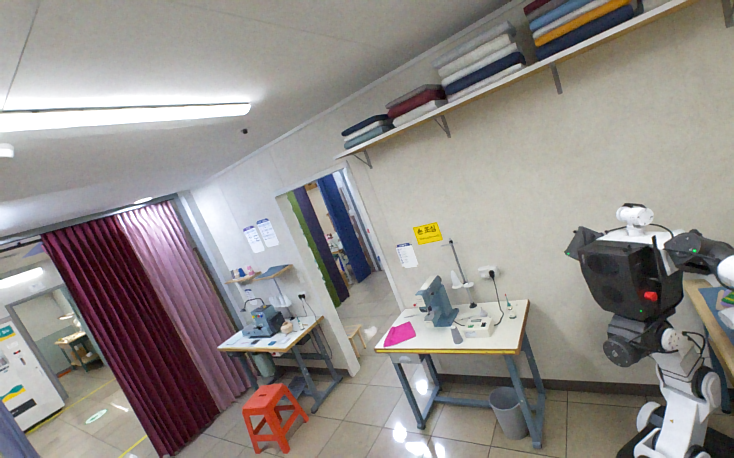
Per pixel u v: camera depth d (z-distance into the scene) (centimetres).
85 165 168.5
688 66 149.6
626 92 163.2
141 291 339.3
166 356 345.3
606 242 132.2
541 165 192.9
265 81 150.9
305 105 216.7
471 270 238.7
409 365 331.1
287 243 328.0
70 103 106.6
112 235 329.6
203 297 388.8
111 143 153.0
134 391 317.3
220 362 388.0
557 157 187.5
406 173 237.4
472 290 244.0
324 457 258.6
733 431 172.6
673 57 151.0
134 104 124.1
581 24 141.2
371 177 253.1
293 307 360.0
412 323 250.6
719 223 163.1
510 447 209.6
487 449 214.1
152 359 337.2
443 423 247.1
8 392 535.5
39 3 66.5
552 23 148.7
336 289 567.2
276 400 286.7
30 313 816.6
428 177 230.2
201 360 370.8
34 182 164.3
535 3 149.0
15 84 87.4
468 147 209.8
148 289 346.5
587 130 176.3
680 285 124.3
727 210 160.0
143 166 211.2
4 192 162.0
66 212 254.6
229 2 88.1
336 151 260.7
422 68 206.9
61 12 70.5
